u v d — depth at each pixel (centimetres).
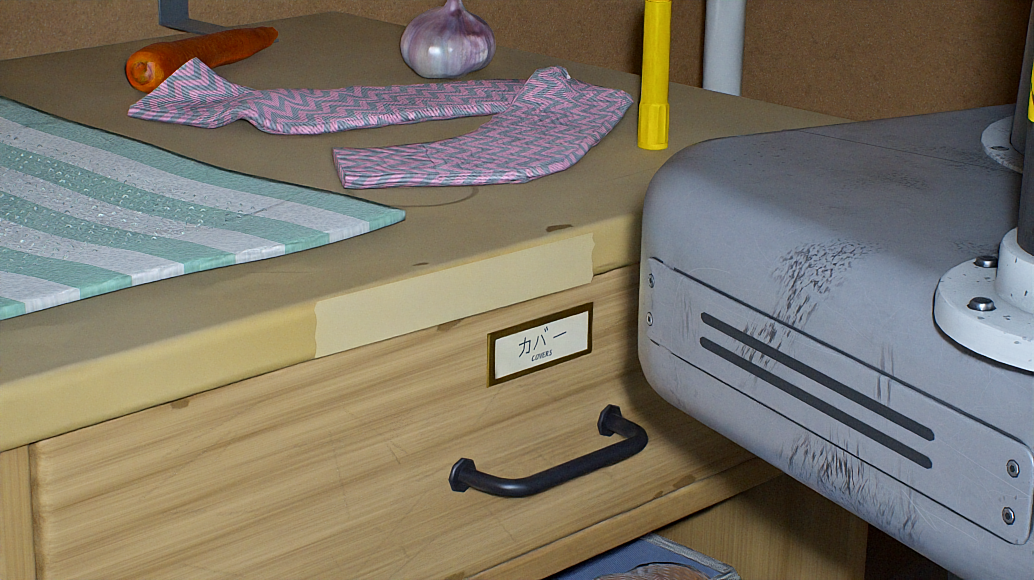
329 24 140.8
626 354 100.6
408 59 123.0
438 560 94.1
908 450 55.5
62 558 78.6
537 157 103.5
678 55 180.0
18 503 76.8
